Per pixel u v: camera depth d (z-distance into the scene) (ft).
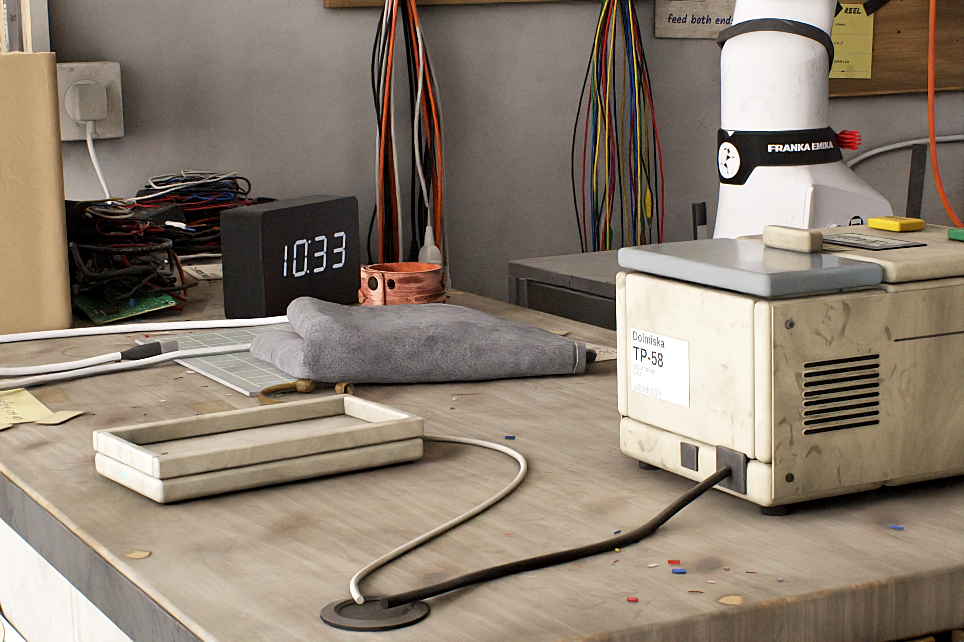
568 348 4.654
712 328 3.416
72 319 5.527
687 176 8.597
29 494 3.705
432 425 4.164
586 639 2.759
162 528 3.399
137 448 3.606
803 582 2.982
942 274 3.431
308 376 4.545
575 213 8.369
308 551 3.230
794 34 6.567
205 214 7.206
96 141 7.399
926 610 3.030
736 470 3.377
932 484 3.549
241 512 3.491
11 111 5.357
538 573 3.069
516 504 3.492
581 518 3.386
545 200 8.296
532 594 2.961
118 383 4.735
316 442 3.687
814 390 3.329
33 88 5.379
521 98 8.182
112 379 4.788
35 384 4.699
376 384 4.630
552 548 3.206
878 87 8.925
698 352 3.463
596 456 3.840
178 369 4.896
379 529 3.352
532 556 3.163
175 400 4.509
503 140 8.169
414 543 3.227
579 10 8.250
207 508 3.526
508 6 8.099
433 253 7.827
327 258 5.756
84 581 3.372
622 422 3.730
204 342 5.207
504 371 4.610
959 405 3.479
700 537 3.246
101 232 5.887
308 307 4.795
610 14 8.102
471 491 3.594
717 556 3.134
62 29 7.286
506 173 8.196
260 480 3.633
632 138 8.308
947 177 9.246
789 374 3.304
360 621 2.824
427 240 7.850
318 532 3.344
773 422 3.302
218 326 5.504
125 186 7.472
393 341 4.568
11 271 5.413
